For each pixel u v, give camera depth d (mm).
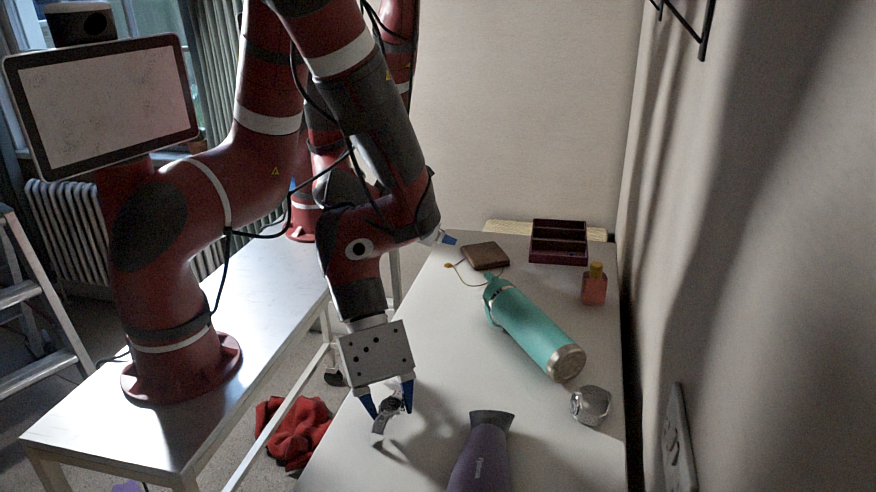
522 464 796
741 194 451
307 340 2360
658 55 1107
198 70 1928
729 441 417
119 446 838
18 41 2274
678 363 634
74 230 2404
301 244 1446
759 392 365
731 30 532
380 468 798
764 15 431
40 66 682
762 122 414
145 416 895
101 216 2318
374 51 676
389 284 2232
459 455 815
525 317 994
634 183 1359
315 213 1450
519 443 831
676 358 648
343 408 911
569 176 1834
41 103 692
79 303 2691
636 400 946
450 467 796
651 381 810
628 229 1400
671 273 737
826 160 297
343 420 887
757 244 400
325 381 2092
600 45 1629
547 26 1644
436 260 1361
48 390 2118
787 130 360
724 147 520
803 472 287
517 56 1705
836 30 298
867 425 232
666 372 701
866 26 265
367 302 847
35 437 859
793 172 343
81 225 2383
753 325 391
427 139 1908
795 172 340
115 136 785
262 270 1327
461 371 985
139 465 805
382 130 719
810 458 281
